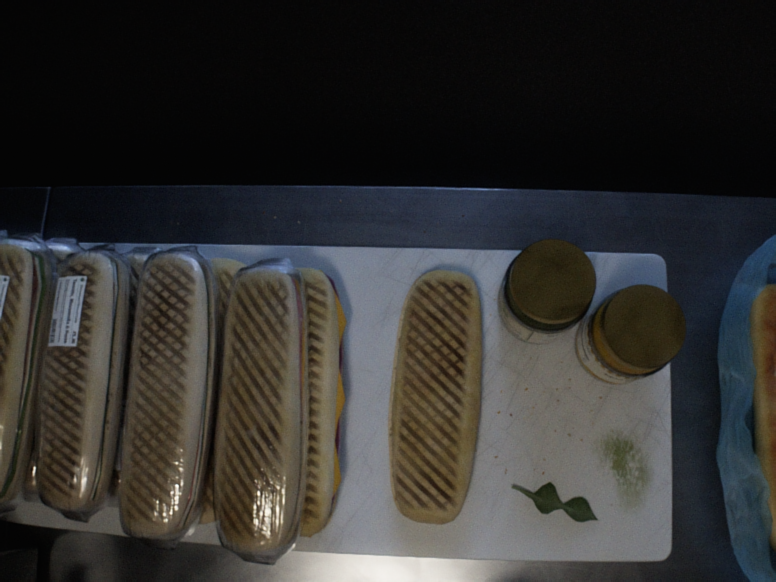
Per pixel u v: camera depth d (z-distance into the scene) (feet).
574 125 5.766
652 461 2.276
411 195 2.582
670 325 1.983
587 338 2.138
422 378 2.255
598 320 2.090
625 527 2.233
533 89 5.860
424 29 6.049
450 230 2.543
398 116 5.870
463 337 2.283
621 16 5.981
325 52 6.052
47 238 2.631
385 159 5.789
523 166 5.708
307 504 2.141
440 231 2.545
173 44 6.170
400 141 5.818
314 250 2.507
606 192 2.546
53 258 2.411
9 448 2.115
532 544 2.240
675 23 5.940
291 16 6.159
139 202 2.640
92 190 2.664
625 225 2.511
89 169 5.935
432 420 2.224
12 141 6.055
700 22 5.931
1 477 2.099
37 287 2.221
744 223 2.487
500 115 5.822
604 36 5.943
